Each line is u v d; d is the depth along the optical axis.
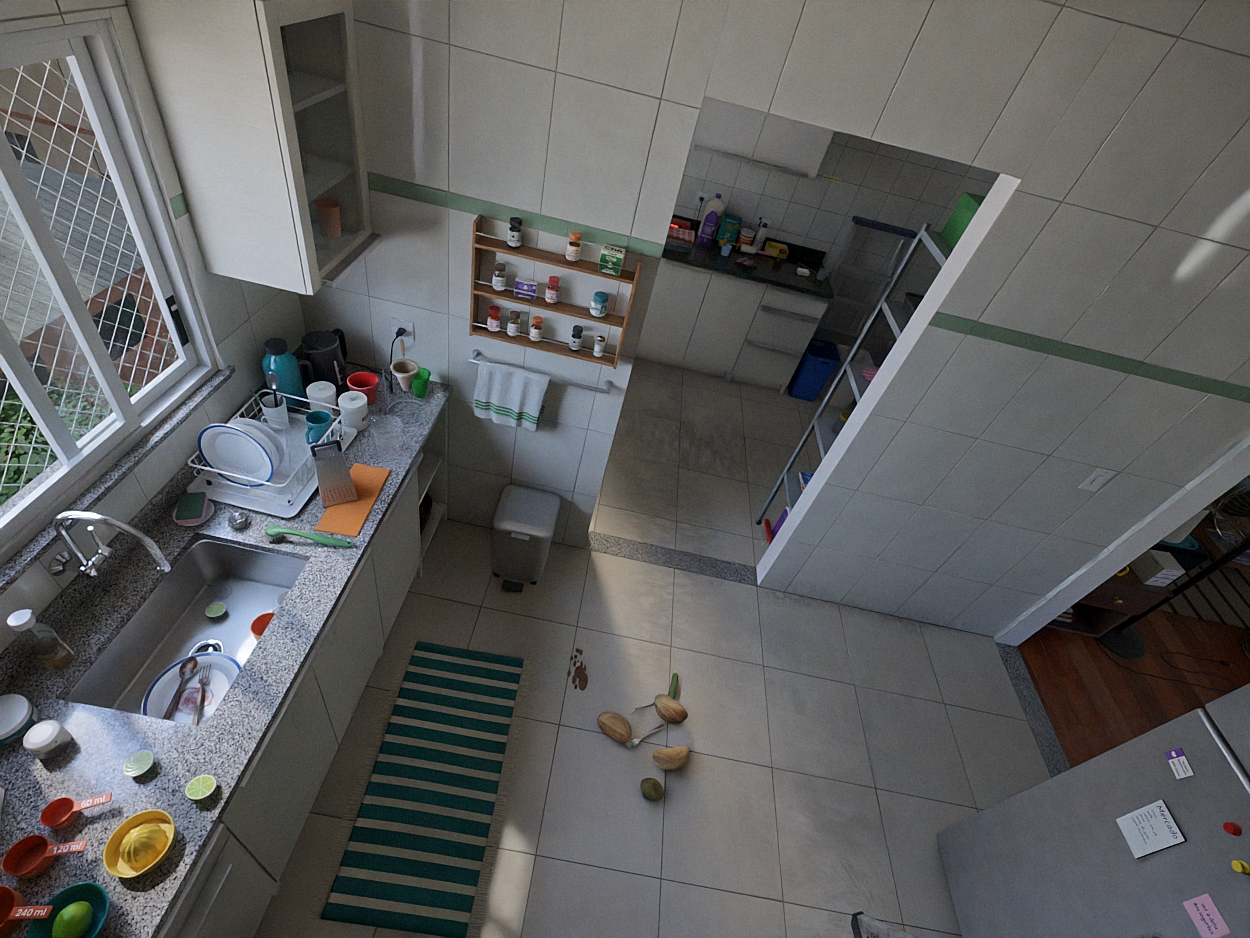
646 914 1.974
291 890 1.840
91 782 1.234
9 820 1.165
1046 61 1.486
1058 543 2.622
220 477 1.851
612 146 1.734
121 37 1.271
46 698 1.328
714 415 4.102
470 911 1.884
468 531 2.969
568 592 2.825
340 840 1.955
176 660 1.635
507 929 1.874
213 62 1.321
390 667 2.400
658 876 2.059
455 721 2.293
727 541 3.269
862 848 2.256
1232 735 1.414
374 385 2.169
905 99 1.574
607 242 1.931
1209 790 1.436
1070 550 2.643
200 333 1.743
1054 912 1.755
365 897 1.858
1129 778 1.628
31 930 1.031
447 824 2.042
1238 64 1.448
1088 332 1.951
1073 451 2.279
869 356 4.359
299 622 1.568
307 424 1.943
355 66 1.652
